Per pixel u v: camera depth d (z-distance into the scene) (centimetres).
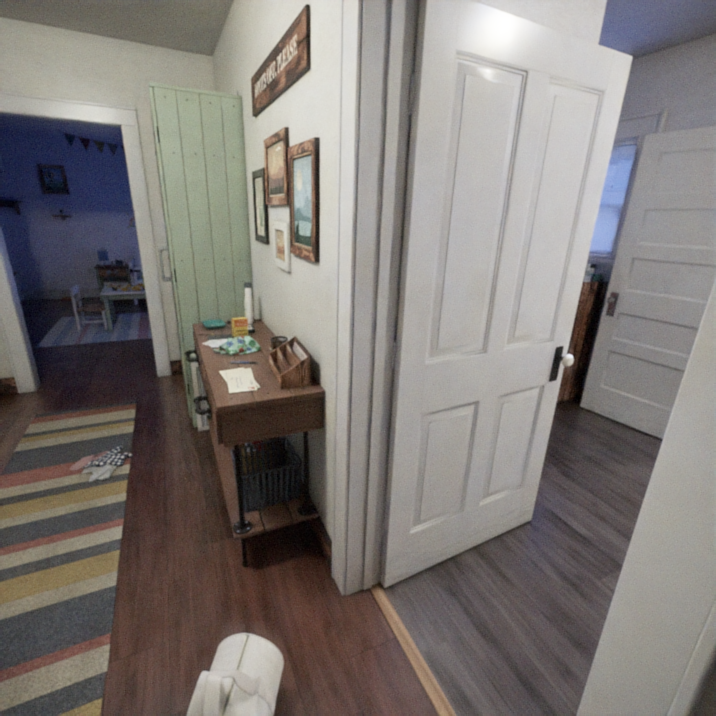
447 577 179.2
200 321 271.5
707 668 46.9
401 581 176.4
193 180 244.3
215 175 248.3
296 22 141.9
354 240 122.0
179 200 244.6
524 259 152.4
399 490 157.5
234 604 163.9
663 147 270.2
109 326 499.7
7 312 316.2
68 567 177.9
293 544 193.8
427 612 163.3
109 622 155.3
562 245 159.5
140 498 220.9
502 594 172.2
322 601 166.3
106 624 154.5
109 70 297.7
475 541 194.2
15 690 133.5
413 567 177.0
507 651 150.0
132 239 681.6
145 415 307.5
